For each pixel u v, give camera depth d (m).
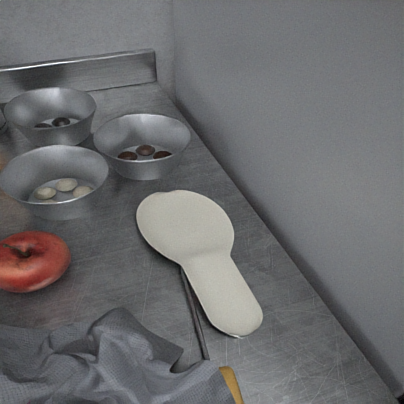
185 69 0.620
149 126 0.557
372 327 0.390
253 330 0.384
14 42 0.589
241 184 0.568
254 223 0.482
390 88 0.278
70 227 0.471
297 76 0.369
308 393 0.351
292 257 0.497
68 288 0.416
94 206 0.487
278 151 0.444
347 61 0.306
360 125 0.316
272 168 0.469
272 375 0.361
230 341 0.382
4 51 0.594
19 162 0.484
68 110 0.605
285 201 0.467
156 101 0.654
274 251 0.455
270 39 0.389
